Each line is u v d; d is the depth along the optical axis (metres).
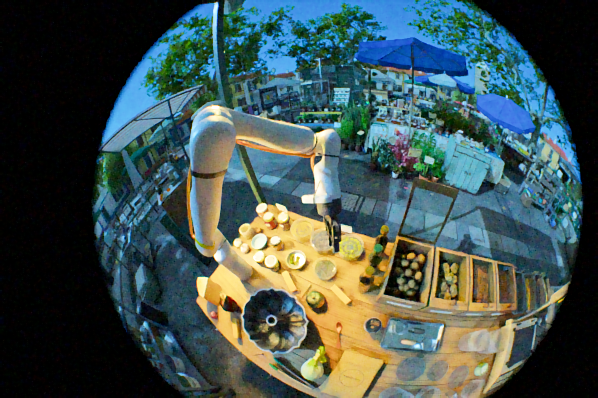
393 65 2.170
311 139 0.363
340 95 4.147
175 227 0.995
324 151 0.407
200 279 0.461
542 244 0.942
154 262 1.285
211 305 0.471
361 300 0.537
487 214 1.791
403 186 2.376
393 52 1.726
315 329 0.456
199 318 0.927
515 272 0.372
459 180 2.124
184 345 0.556
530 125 0.856
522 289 0.284
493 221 1.669
